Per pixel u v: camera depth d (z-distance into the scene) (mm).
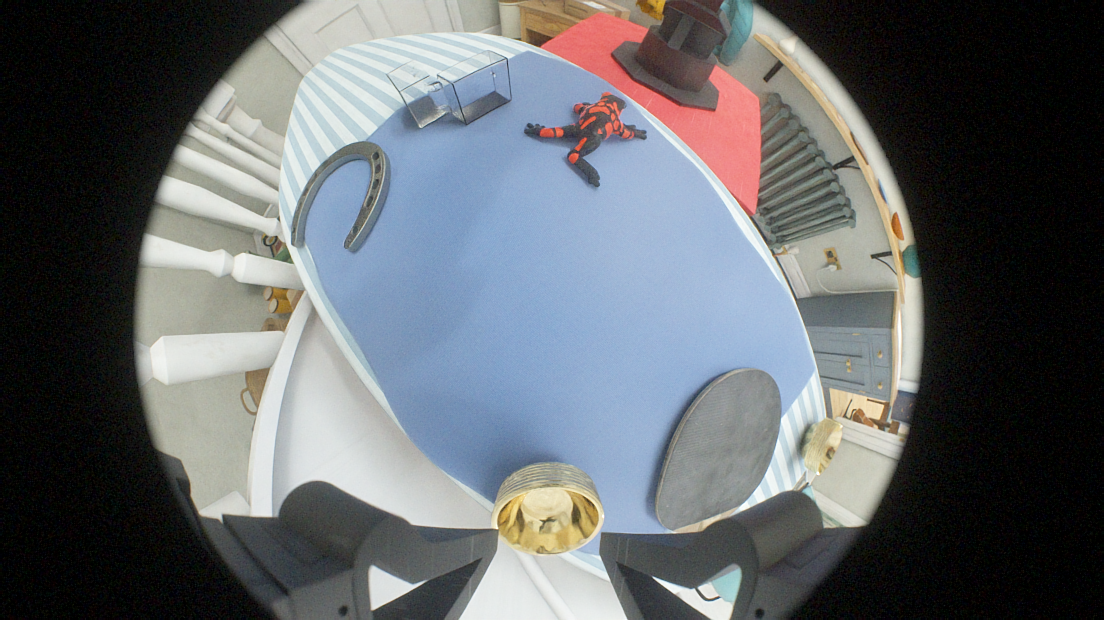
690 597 253
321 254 168
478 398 167
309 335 178
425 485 176
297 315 163
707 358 164
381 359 168
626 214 164
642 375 165
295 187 170
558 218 165
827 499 592
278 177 271
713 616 185
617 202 164
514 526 131
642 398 165
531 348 166
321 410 141
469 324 167
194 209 70
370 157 156
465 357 167
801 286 929
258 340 119
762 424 149
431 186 166
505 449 167
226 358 84
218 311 528
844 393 991
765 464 148
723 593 126
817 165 379
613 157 163
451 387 168
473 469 168
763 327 162
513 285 166
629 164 163
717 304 162
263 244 1022
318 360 171
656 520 165
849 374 563
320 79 169
